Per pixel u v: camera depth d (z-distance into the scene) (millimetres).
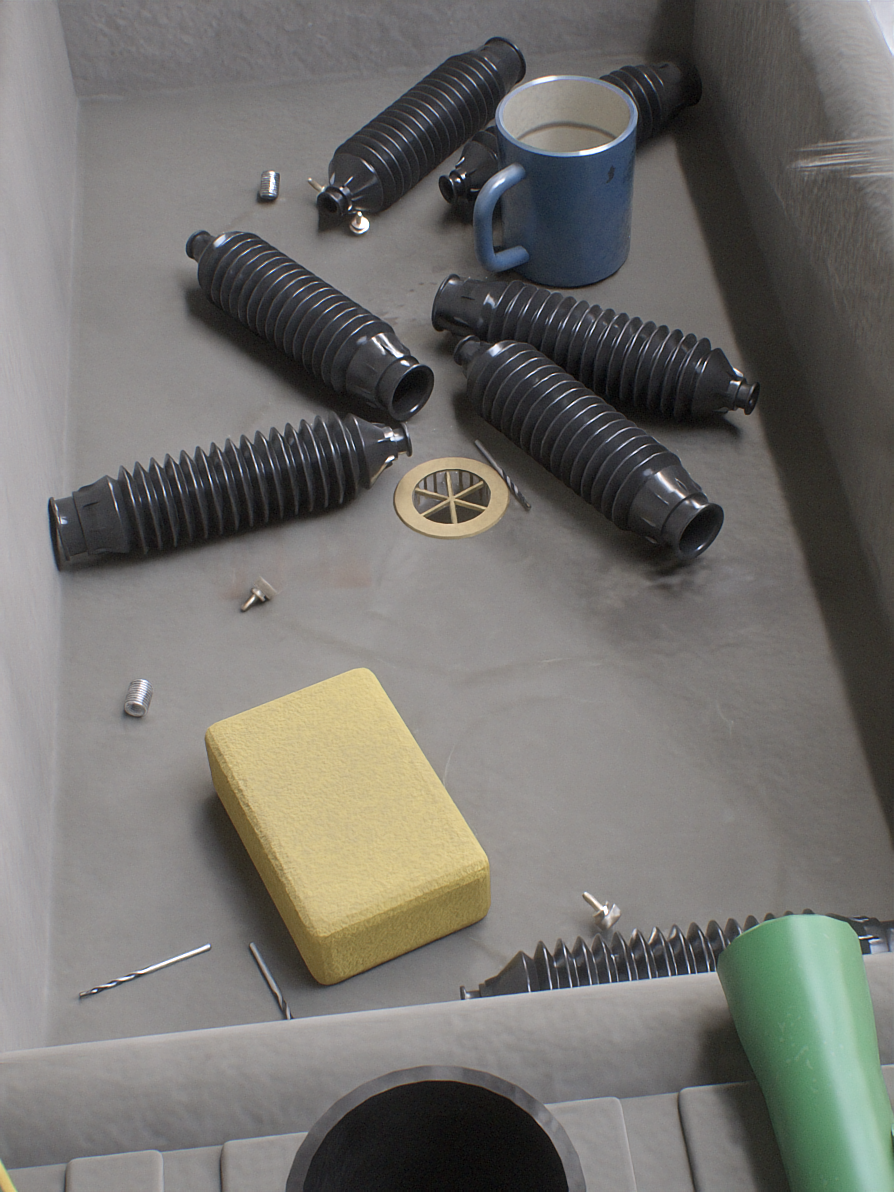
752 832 925
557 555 1048
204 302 1199
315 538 1063
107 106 1343
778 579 1031
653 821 931
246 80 1348
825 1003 616
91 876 921
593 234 1167
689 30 1356
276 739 913
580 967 827
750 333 1162
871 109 1005
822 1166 589
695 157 1281
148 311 1195
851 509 1058
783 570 1035
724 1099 640
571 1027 660
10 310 978
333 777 898
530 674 994
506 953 885
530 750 961
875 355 985
